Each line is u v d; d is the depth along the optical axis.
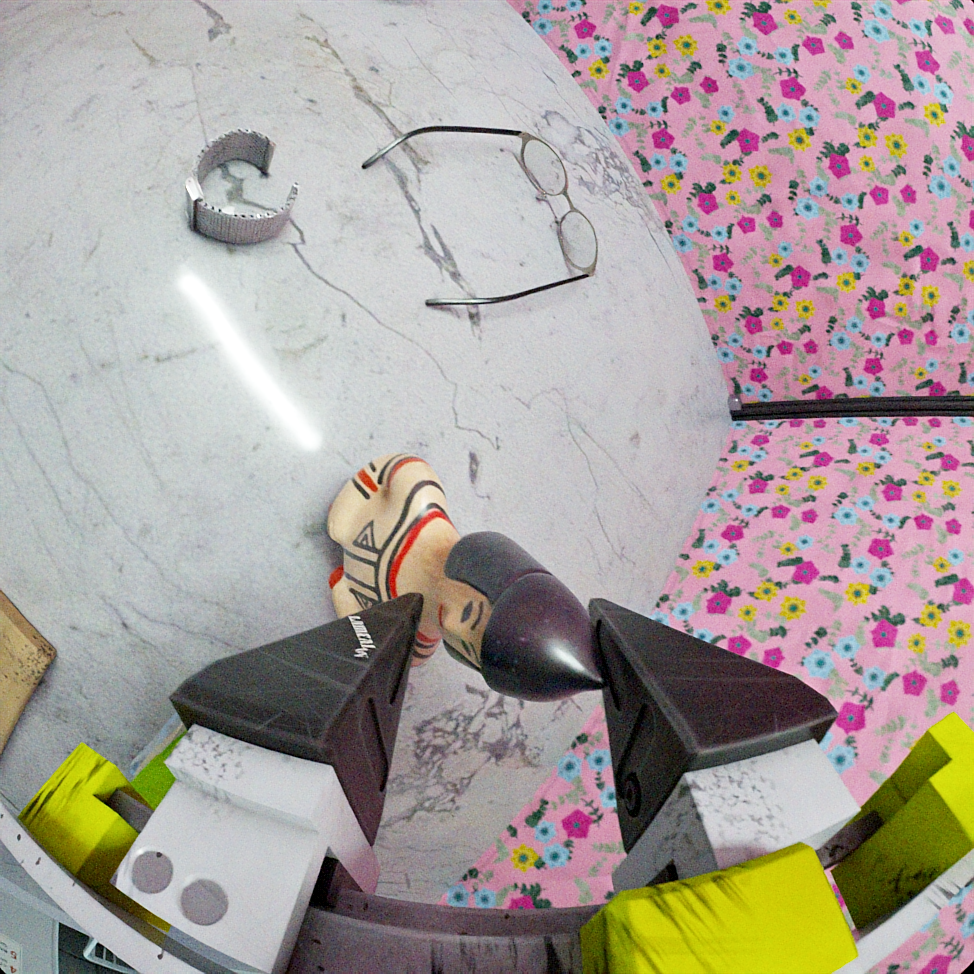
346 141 0.165
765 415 0.463
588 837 0.224
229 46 0.103
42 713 0.082
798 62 0.136
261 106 0.130
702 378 0.435
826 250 0.271
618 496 0.320
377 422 0.192
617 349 0.316
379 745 0.057
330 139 0.159
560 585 0.084
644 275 0.350
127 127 0.087
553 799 0.268
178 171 0.114
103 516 0.114
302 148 0.151
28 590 0.088
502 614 0.074
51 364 0.094
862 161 0.171
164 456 0.132
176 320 0.129
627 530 0.331
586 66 0.272
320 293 0.169
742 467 0.436
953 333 0.198
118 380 0.116
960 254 0.142
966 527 0.173
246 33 0.105
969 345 0.185
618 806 0.052
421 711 0.212
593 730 0.305
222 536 0.148
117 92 0.073
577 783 0.270
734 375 0.475
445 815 0.224
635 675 0.057
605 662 0.077
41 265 0.080
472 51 0.209
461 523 0.226
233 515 0.151
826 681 0.206
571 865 0.209
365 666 0.056
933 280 0.187
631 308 0.331
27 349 0.084
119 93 0.074
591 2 0.195
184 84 0.097
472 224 0.221
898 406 0.296
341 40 0.145
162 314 0.125
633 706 0.055
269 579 0.162
